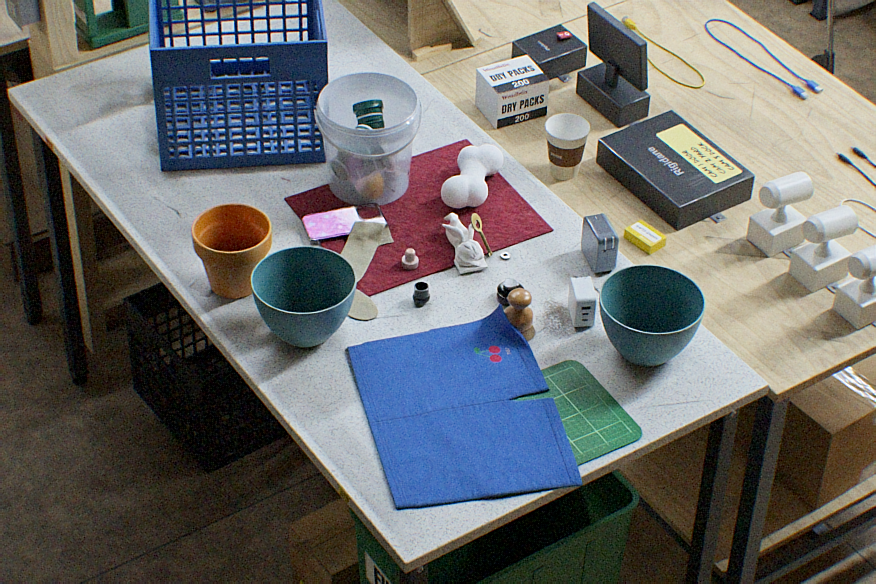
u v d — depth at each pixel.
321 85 3.552
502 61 4.025
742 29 4.141
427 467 3.048
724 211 3.650
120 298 4.353
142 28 3.978
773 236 3.513
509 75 3.826
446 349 3.264
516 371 3.224
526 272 3.435
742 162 3.772
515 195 3.601
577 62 3.992
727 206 3.647
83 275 4.247
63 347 4.424
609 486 3.494
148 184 3.605
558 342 3.292
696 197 3.584
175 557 3.943
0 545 3.958
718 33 4.127
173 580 3.896
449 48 4.048
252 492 4.088
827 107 3.923
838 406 3.751
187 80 3.506
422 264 3.438
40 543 3.964
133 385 4.333
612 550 3.470
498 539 3.717
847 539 3.835
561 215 3.564
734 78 3.997
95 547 3.959
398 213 3.550
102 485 4.094
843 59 5.427
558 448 3.084
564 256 3.472
